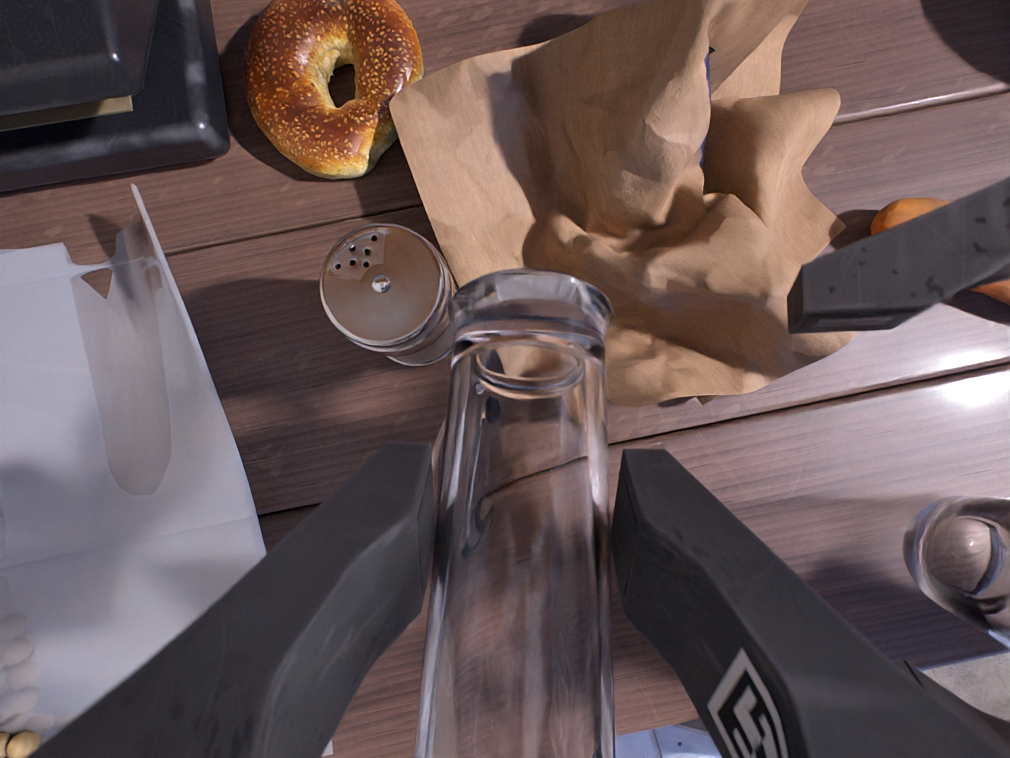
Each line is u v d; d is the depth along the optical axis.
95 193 0.304
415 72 0.289
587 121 0.261
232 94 0.308
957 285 0.090
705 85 0.223
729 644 0.077
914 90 0.311
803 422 0.299
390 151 0.307
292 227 0.305
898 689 0.066
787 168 0.282
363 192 0.305
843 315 0.099
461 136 0.275
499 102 0.278
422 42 0.311
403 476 0.099
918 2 0.315
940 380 0.302
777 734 0.067
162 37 0.272
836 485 0.297
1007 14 0.314
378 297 0.208
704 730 0.598
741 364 0.268
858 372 0.301
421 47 0.311
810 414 0.299
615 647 0.291
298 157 0.289
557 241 0.282
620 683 0.290
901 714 0.063
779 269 0.238
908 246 0.093
